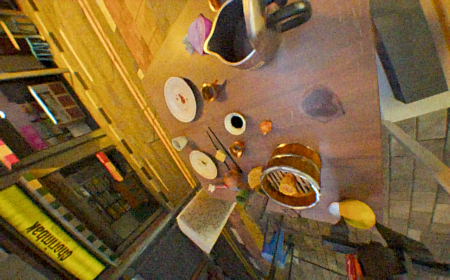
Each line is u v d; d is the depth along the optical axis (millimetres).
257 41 128
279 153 325
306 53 234
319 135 292
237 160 493
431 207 743
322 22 203
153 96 598
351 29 189
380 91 559
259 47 137
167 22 1150
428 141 627
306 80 255
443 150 609
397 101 543
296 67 254
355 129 249
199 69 384
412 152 406
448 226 731
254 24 116
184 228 1392
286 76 271
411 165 713
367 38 184
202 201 1507
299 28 222
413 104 518
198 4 293
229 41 279
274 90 298
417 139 650
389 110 571
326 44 213
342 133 265
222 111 415
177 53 399
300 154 294
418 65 412
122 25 1506
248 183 526
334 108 252
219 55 229
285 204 309
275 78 285
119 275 1106
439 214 733
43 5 2671
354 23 184
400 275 154
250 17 113
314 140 303
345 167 293
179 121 580
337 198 342
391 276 159
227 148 491
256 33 121
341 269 1505
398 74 450
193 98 434
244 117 381
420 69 414
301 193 305
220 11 190
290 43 240
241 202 543
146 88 598
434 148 625
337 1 182
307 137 309
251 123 378
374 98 212
